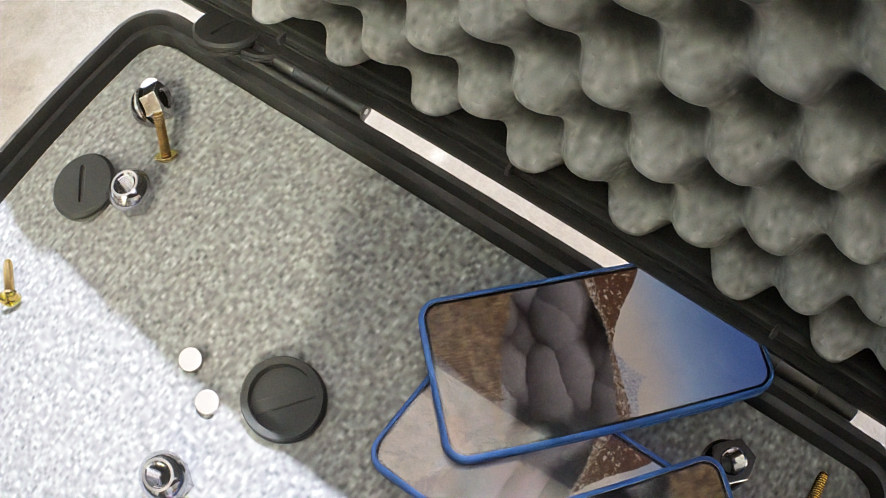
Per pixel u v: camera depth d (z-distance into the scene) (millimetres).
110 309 342
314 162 377
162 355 333
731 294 303
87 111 393
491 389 301
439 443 299
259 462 313
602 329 314
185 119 389
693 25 219
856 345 285
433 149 531
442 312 316
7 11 603
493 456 288
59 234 359
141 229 361
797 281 273
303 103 378
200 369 330
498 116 318
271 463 313
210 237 359
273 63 380
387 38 320
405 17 315
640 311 318
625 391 302
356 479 311
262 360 333
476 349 309
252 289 348
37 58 575
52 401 321
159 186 372
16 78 566
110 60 395
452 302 318
